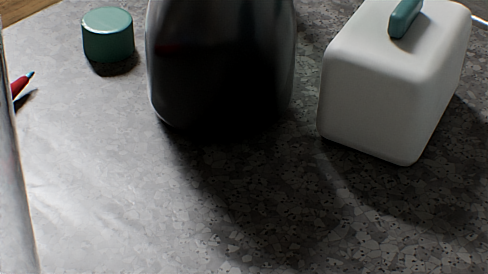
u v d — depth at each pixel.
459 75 0.389
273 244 0.323
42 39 0.429
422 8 0.367
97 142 0.367
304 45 0.432
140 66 0.413
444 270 0.314
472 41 0.442
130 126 0.376
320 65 0.418
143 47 0.426
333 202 0.342
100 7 0.422
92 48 0.410
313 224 0.332
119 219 0.331
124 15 0.416
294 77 0.410
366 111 0.346
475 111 0.393
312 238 0.326
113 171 0.352
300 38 0.437
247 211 0.337
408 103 0.333
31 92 0.394
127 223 0.329
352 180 0.353
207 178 0.351
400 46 0.342
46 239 0.320
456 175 0.357
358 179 0.354
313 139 0.373
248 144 0.369
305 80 0.408
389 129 0.346
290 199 0.343
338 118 0.356
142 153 0.362
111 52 0.411
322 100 0.356
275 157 0.363
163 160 0.359
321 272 0.313
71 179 0.348
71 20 0.444
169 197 0.341
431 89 0.329
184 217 0.333
